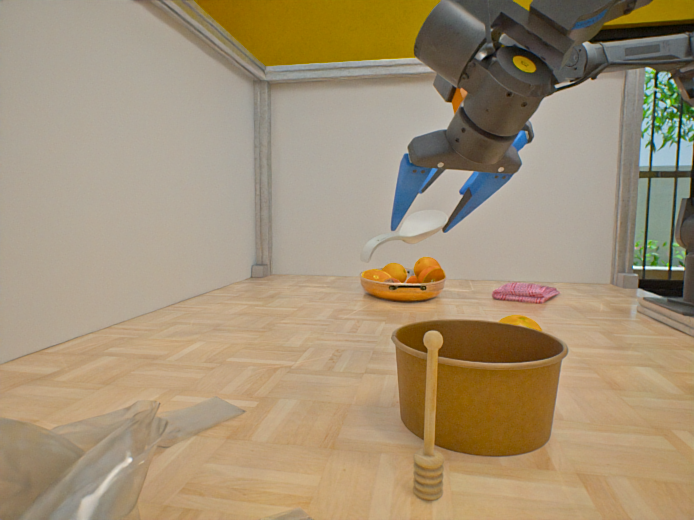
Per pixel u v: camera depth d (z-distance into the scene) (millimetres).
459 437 360
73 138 680
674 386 506
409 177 475
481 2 379
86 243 710
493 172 472
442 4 385
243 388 495
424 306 945
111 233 766
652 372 551
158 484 319
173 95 941
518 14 370
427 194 1337
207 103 1085
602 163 1246
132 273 822
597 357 609
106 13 743
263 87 1356
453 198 1325
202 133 1064
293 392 485
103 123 742
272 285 1218
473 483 321
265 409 442
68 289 677
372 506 295
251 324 784
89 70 709
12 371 546
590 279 1278
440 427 367
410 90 1320
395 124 1336
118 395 475
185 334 717
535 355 440
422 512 290
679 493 311
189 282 1020
